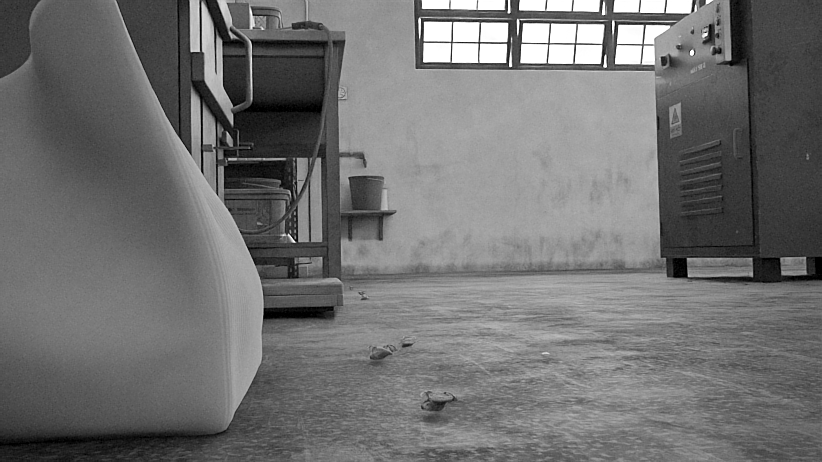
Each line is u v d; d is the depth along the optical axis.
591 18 6.685
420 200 6.364
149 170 0.656
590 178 6.543
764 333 1.311
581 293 2.700
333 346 1.248
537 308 2.012
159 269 0.655
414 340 1.198
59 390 0.608
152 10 1.176
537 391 0.805
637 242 6.571
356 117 6.327
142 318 0.636
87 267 0.678
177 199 0.647
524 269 6.446
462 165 6.417
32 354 0.608
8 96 0.778
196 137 1.228
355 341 1.315
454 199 6.398
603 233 6.539
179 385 0.626
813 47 3.328
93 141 0.679
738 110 3.405
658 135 4.206
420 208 6.362
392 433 0.628
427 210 6.368
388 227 6.325
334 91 2.438
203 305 0.638
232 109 1.560
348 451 0.572
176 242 0.651
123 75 0.656
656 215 6.600
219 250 0.662
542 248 6.471
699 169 3.743
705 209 3.705
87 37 0.666
